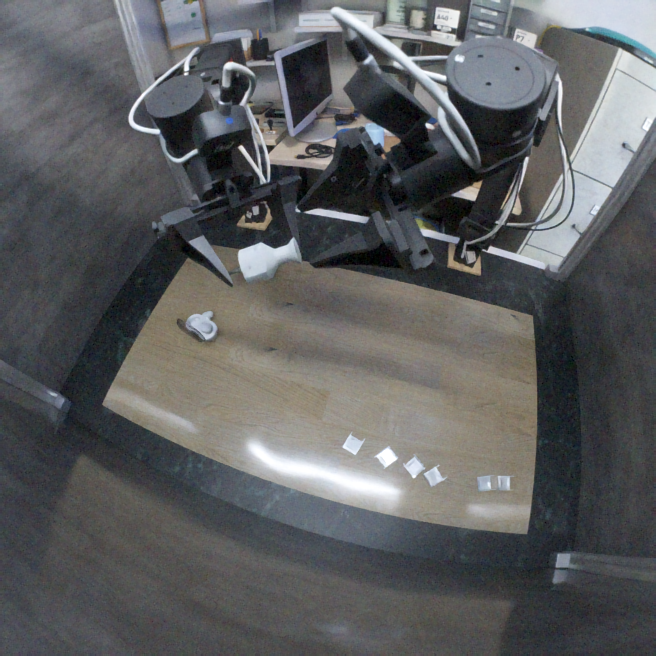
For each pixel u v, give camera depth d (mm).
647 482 269
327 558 271
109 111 455
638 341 371
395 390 536
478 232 571
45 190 388
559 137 225
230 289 657
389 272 680
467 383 540
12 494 92
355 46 121
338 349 580
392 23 805
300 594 153
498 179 450
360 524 421
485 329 600
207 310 628
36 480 129
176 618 79
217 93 282
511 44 116
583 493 404
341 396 532
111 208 569
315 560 251
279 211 315
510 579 269
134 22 365
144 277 686
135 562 110
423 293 647
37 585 50
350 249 228
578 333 568
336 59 1062
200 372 555
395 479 456
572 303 614
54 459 191
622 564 228
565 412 500
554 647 86
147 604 79
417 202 222
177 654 57
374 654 91
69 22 256
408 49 942
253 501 439
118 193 574
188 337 594
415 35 730
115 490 215
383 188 237
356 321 611
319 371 557
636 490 285
